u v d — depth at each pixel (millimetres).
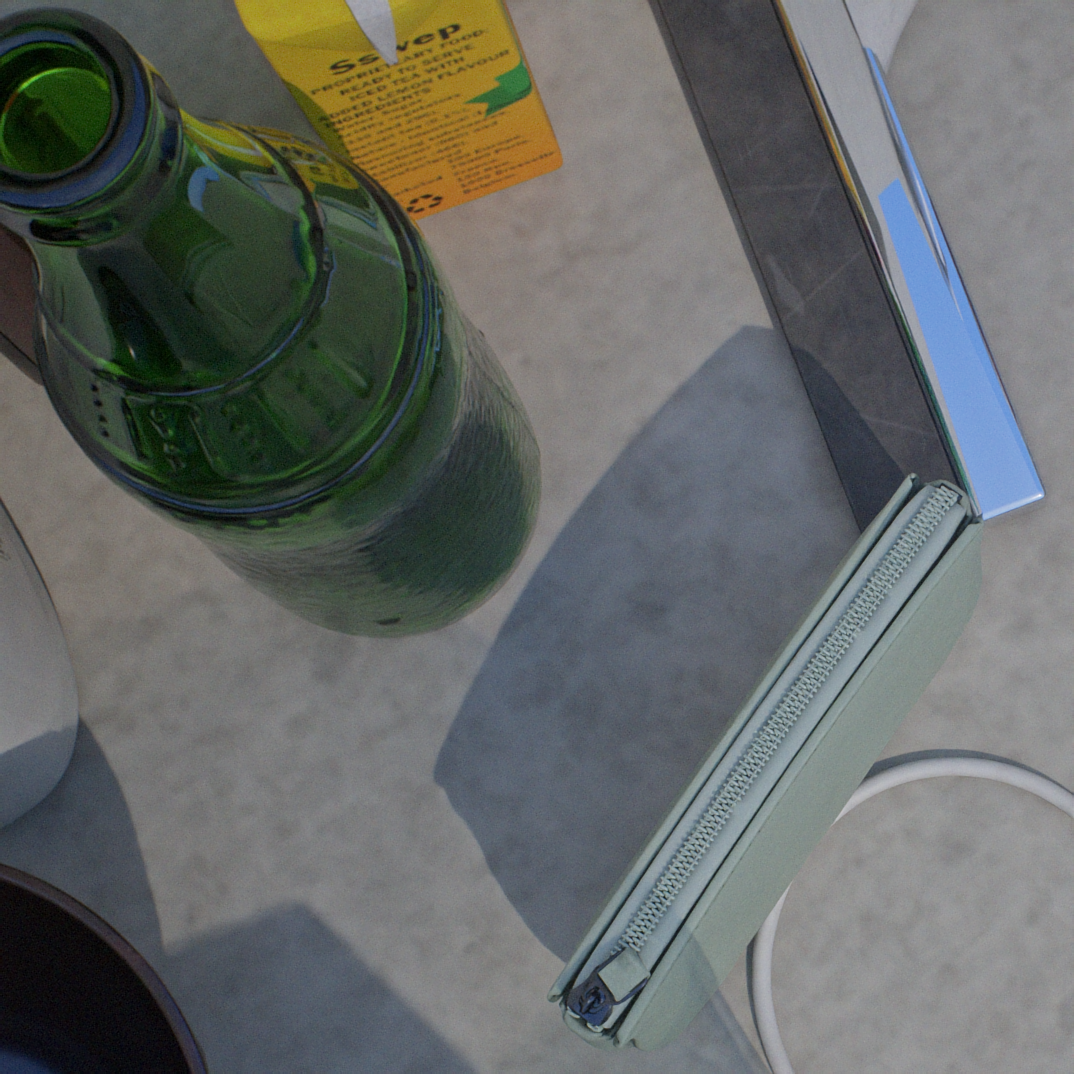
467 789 518
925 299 520
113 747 519
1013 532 525
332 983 514
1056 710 521
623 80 537
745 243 533
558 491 526
